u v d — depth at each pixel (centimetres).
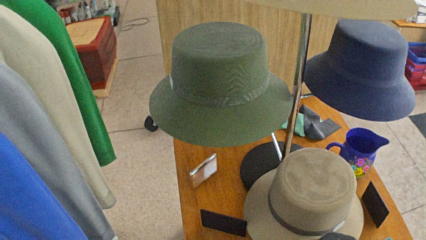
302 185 54.8
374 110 53.6
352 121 203.4
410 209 145.7
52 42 52.8
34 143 40.6
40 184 34.9
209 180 78.9
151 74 254.8
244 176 78.3
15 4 43.6
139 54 282.7
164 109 54.7
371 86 53.9
